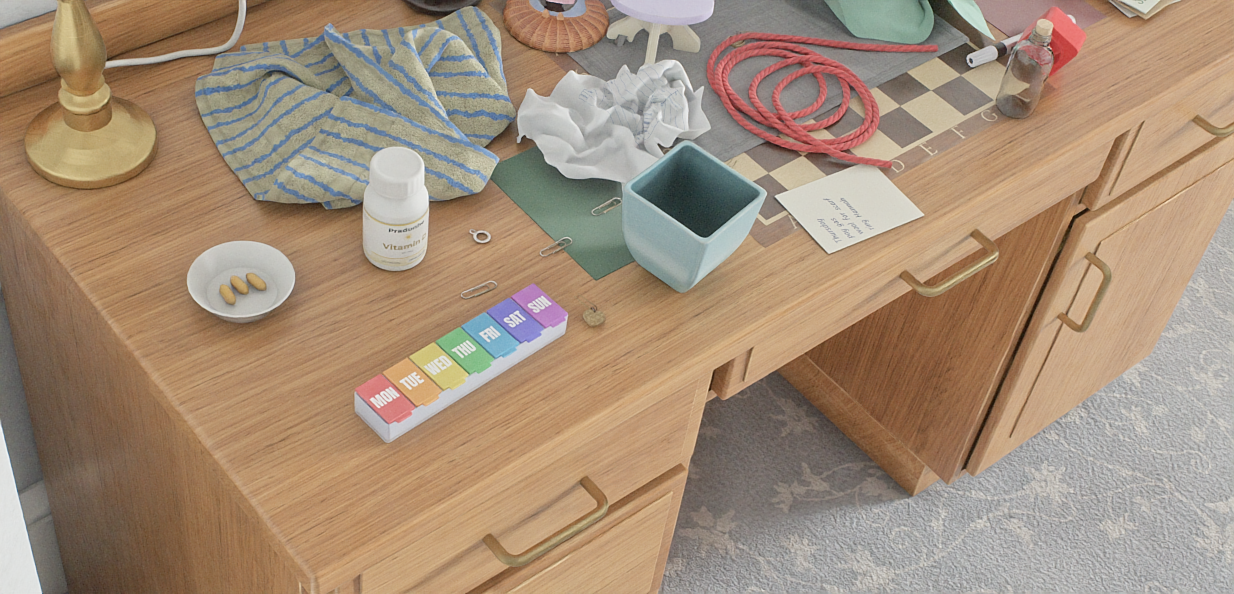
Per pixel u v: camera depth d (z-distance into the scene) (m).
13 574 0.801
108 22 1.478
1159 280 2.107
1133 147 1.735
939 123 1.580
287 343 1.302
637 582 1.595
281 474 1.216
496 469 1.242
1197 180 1.956
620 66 1.582
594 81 1.550
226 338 1.298
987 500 2.225
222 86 1.462
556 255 1.402
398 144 1.419
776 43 1.624
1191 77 1.679
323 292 1.343
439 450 1.248
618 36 1.602
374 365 1.297
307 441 1.239
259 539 1.254
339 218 1.402
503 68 1.562
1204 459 2.320
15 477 1.816
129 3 1.480
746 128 1.536
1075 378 2.138
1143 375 2.417
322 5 1.596
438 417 1.269
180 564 1.479
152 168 1.418
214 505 1.313
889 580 2.118
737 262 1.421
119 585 1.720
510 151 1.484
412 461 1.238
